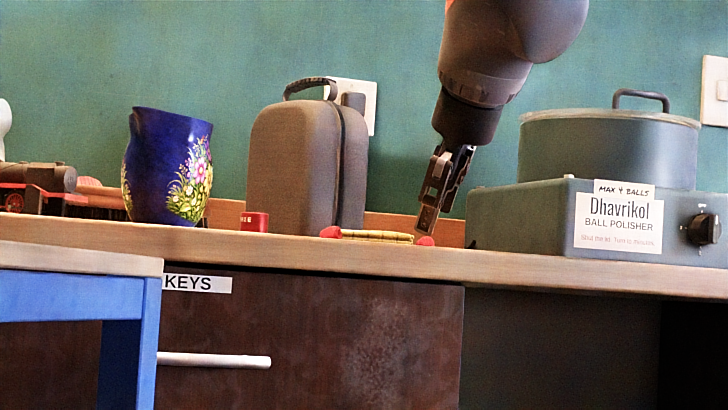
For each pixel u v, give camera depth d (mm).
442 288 1380
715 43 2218
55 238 1226
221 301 1296
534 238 1688
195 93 1897
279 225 1699
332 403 1332
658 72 2176
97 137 1844
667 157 1714
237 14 1924
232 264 1287
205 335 1288
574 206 1632
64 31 1834
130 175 1379
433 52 2033
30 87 1814
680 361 2078
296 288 1323
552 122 1741
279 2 1947
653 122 1707
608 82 2141
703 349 2022
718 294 1483
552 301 2071
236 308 1301
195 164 1382
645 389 2124
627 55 2156
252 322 1306
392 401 1355
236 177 1913
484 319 2028
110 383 996
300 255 1310
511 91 1423
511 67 1399
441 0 2041
